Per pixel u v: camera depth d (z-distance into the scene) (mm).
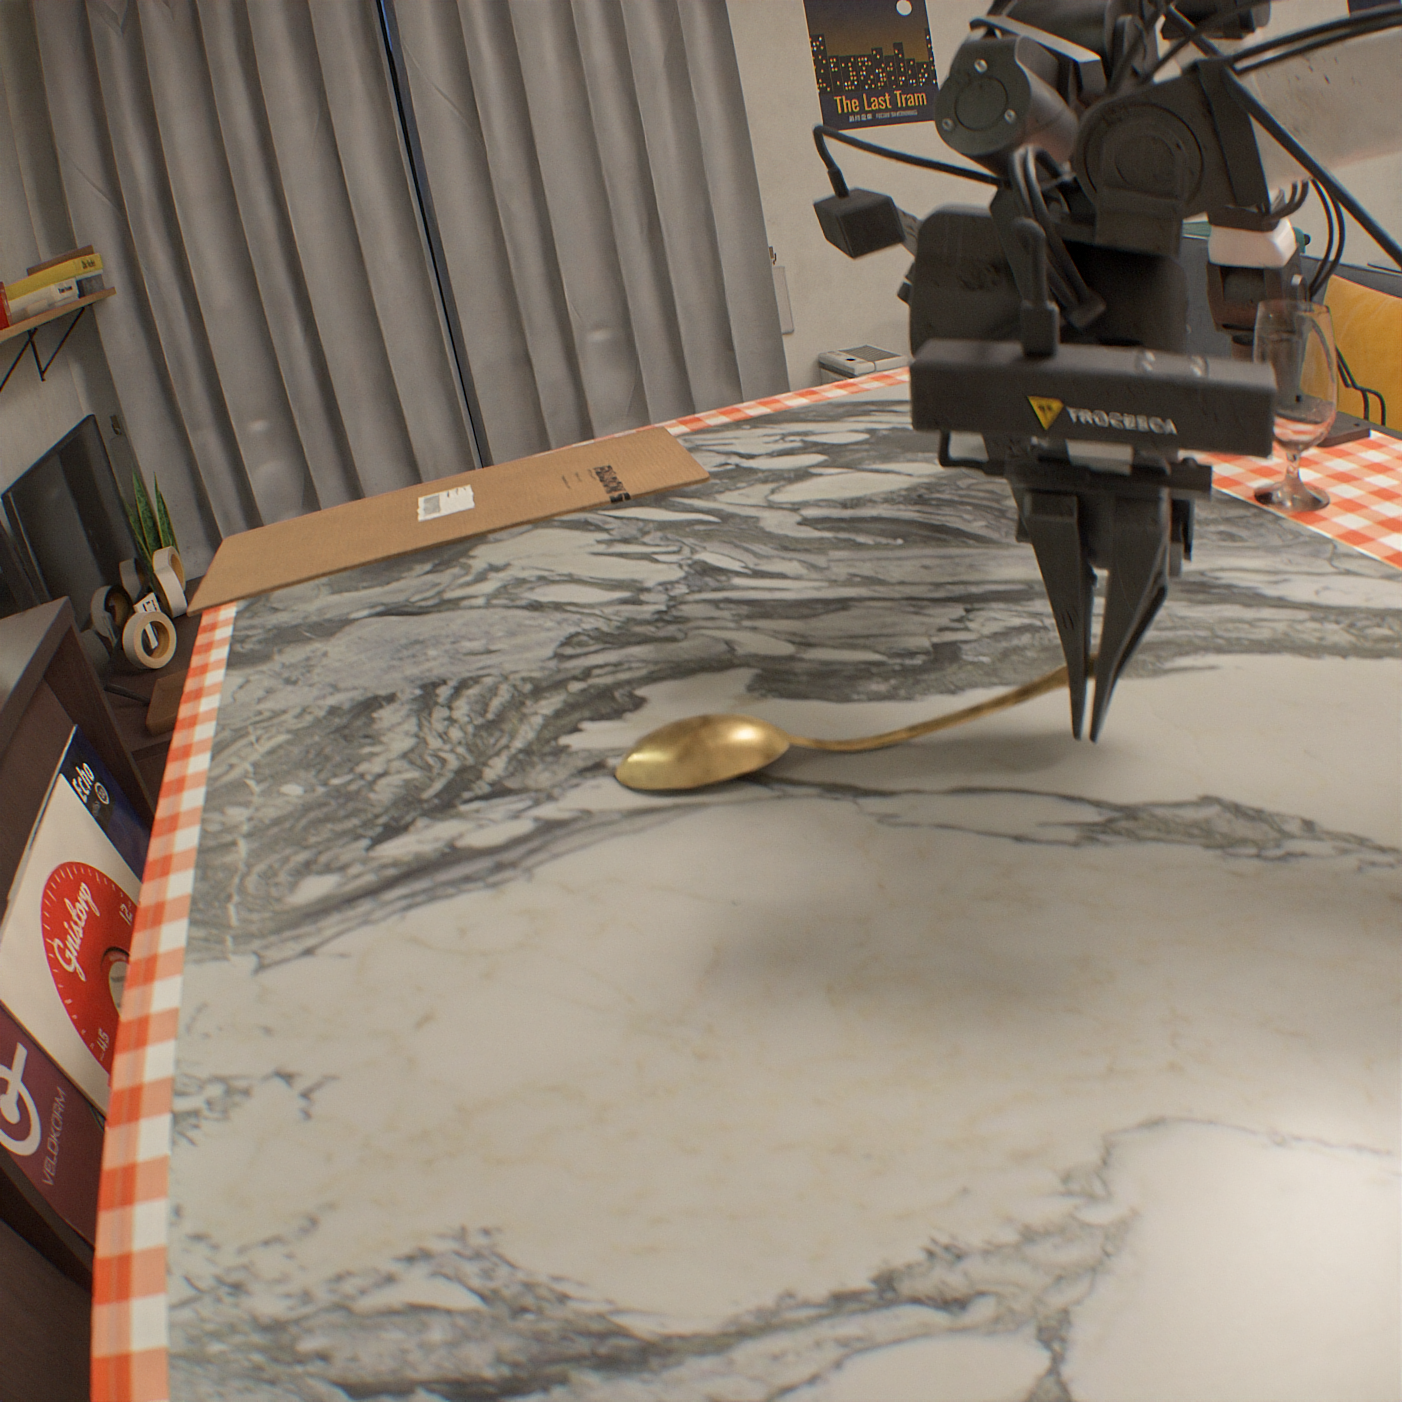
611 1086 359
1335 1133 283
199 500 2802
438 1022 399
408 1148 346
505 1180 329
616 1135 340
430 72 2505
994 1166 304
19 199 2312
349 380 2789
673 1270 292
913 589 660
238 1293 297
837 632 625
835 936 407
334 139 2462
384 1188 331
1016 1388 240
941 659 578
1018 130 467
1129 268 419
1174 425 332
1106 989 357
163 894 502
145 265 2452
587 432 3032
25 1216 554
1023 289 425
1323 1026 319
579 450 1049
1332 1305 234
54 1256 574
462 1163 337
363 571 861
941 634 603
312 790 566
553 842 490
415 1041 391
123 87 2264
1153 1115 307
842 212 508
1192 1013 339
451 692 640
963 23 2931
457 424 2923
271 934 461
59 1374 505
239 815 556
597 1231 308
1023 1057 339
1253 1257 255
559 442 3059
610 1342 273
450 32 2456
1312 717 471
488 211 2696
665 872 458
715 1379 259
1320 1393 212
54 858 834
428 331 2808
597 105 2669
